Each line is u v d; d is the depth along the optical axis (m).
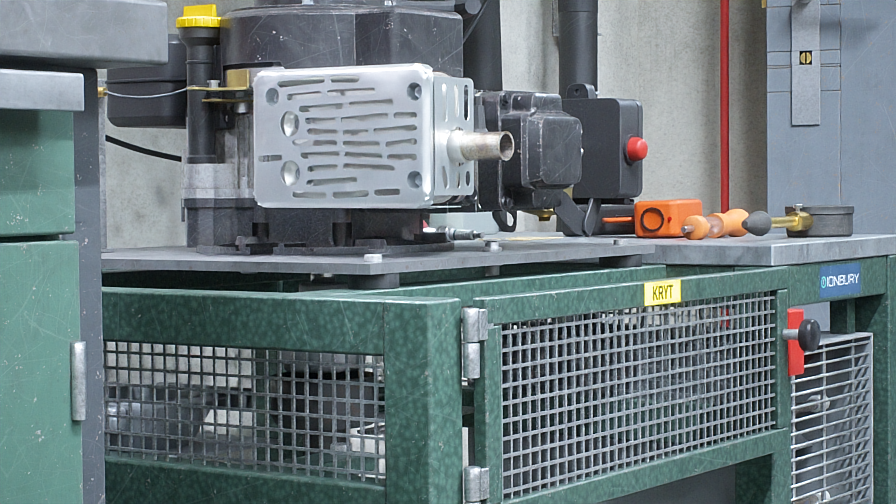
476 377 1.299
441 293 1.478
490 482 1.310
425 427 1.280
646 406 1.505
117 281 1.747
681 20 3.168
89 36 1.178
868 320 1.964
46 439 1.197
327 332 1.329
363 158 1.500
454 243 1.848
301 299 1.342
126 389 1.763
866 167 2.823
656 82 3.199
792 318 1.719
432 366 1.279
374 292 1.407
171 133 2.274
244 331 1.373
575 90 1.735
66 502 1.212
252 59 1.625
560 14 2.867
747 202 3.112
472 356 1.297
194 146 1.669
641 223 1.930
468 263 1.509
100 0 1.185
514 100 1.596
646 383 1.504
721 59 3.030
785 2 2.843
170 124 1.739
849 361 1.923
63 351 1.208
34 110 1.188
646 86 3.211
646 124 3.213
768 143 2.861
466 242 1.875
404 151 1.462
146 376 2.245
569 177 1.608
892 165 2.809
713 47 3.136
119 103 1.760
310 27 1.607
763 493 1.732
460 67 1.671
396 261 1.439
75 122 1.244
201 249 1.649
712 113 3.142
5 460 1.169
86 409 1.216
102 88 1.673
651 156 3.210
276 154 1.551
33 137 1.187
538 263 1.865
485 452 1.308
